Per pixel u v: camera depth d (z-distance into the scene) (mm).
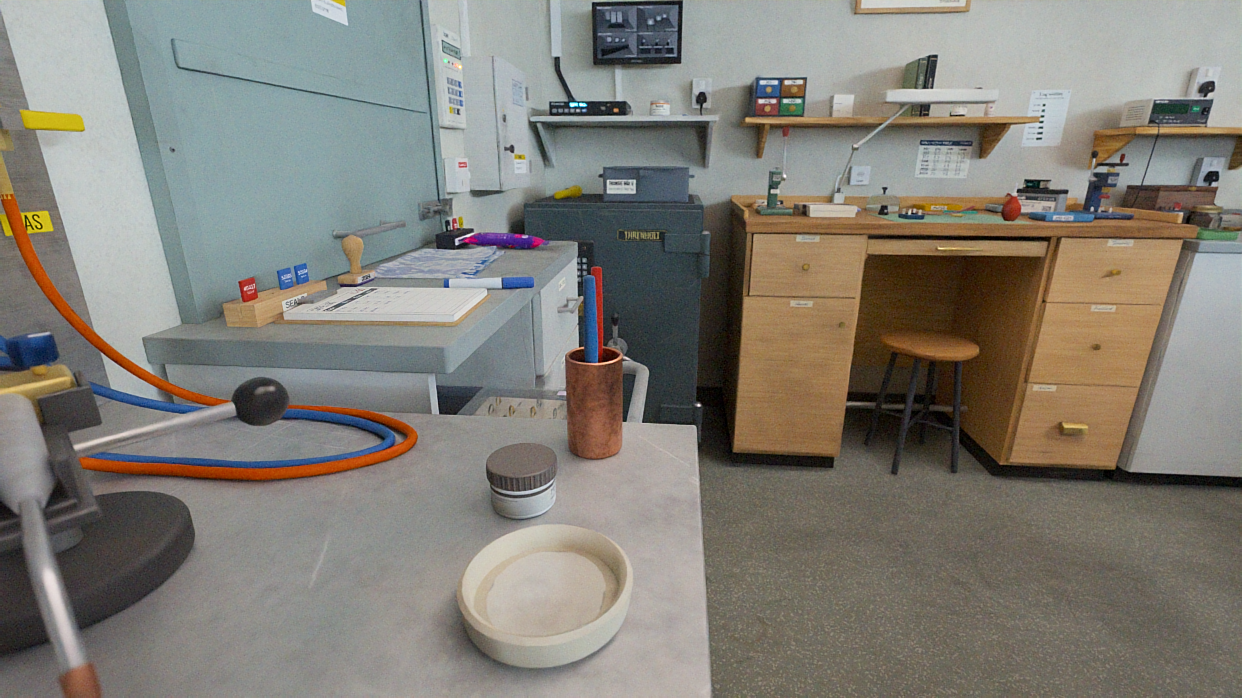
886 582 1633
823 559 1727
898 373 2676
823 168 2435
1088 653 1399
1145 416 2008
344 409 558
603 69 2396
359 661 288
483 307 777
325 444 508
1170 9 2154
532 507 400
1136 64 2218
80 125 508
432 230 1357
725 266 2598
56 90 550
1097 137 2290
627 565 325
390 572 350
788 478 2167
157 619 314
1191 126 2117
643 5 2220
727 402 2480
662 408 2105
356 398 645
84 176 578
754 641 1431
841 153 2410
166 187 645
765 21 2288
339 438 519
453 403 1050
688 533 388
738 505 1996
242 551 369
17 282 508
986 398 2235
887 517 1931
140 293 642
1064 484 2131
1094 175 2058
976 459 2302
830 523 1898
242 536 384
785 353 2055
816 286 1973
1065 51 2226
